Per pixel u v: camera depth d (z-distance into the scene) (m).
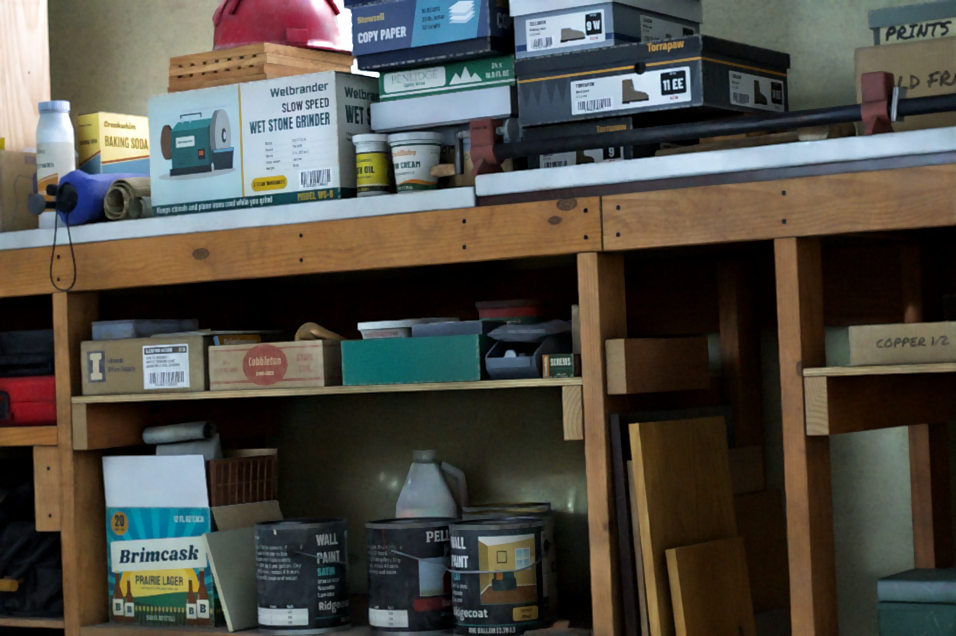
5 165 4.241
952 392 3.654
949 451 3.778
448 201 3.618
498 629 3.603
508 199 3.561
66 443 4.101
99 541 4.142
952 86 3.323
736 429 3.860
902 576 3.287
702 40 3.459
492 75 3.715
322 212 3.765
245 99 3.888
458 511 4.190
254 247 3.845
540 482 4.244
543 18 3.619
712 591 3.503
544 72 3.625
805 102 3.928
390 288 4.391
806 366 3.270
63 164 4.194
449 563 3.750
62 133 4.196
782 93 3.707
